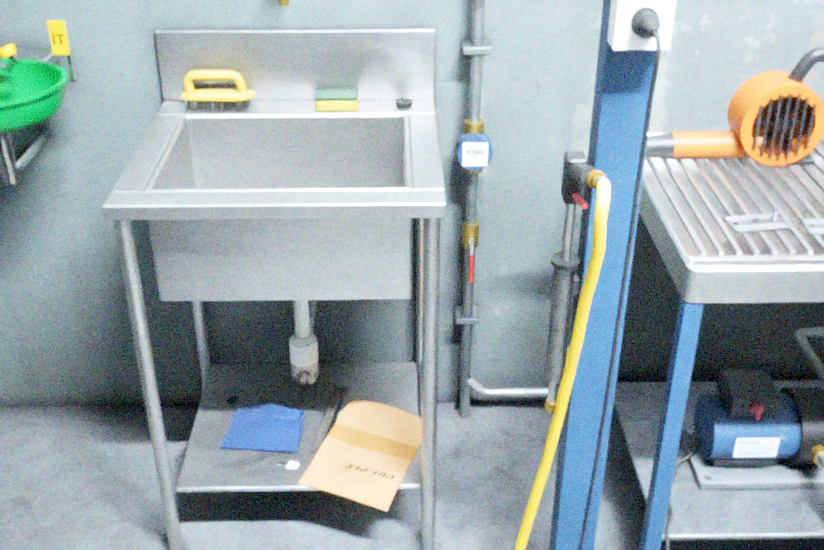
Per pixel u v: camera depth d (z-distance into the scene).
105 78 2.199
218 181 2.208
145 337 1.899
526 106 2.249
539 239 2.424
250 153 2.175
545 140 2.292
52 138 2.268
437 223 1.783
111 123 2.252
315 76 2.190
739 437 2.024
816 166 1.928
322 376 2.488
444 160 2.313
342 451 2.224
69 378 2.612
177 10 2.125
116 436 2.548
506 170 2.329
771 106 1.848
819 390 2.072
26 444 2.520
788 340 2.589
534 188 2.354
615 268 1.614
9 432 2.562
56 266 2.439
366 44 2.155
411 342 2.572
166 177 1.933
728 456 2.055
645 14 1.336
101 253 2.423
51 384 2.621
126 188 1.804
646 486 2.075
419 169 1.879
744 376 2.055
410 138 2.022
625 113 1.478
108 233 2.395
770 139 1.895
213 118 2.133
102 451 2.496
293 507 2.319
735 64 2.207
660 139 1.915
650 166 1.929
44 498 2.346
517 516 2.293
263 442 2.253
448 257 2.445
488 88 2.226
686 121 2.274
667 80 2.223
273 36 2.143
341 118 2.138
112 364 2.591
